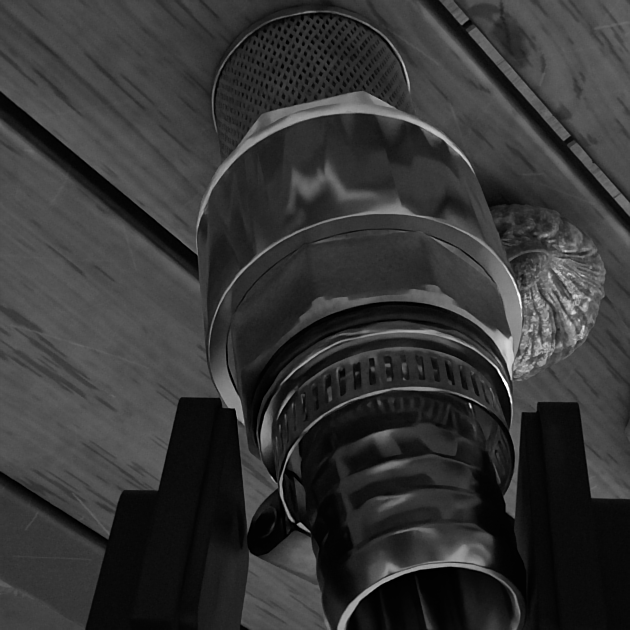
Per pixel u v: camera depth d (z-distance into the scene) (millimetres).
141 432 309
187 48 251
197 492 166
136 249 277
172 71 254
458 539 158
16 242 273
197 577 156
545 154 275
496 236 203
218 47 252
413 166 200
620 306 303
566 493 163
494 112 268
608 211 288
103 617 161
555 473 166
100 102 256
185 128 261
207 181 269
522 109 272
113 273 280
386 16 252
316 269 186
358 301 181
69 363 294
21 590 336
